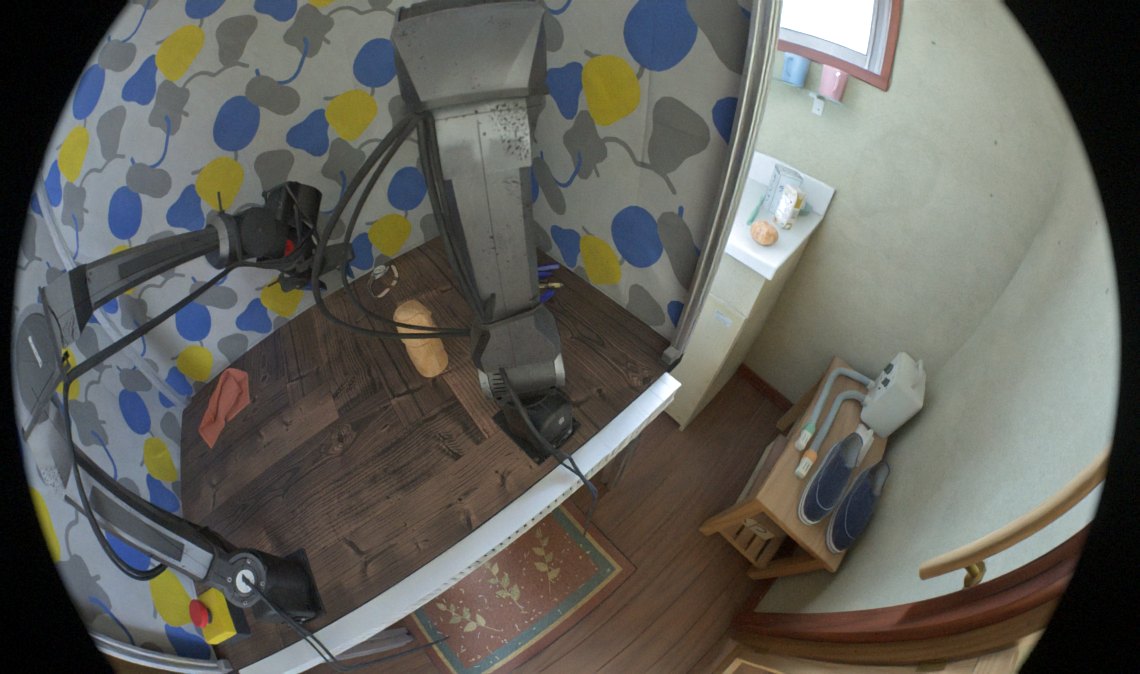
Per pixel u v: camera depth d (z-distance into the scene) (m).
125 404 0.212
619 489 1.027
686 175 0.331
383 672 0.592
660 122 0.313
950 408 0.424
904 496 0.438
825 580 0.504
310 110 0.367
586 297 0.579
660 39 0.243
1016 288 0.245
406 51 0.110
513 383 0.309
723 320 0.731
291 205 0.281
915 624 0.165
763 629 0.549
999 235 0.270
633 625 0.741
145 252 0.103
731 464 1.059
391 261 0.674
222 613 0.167
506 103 0.134
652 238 0.427
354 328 0.221
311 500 0.338
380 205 0.585
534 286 0.233
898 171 0.466
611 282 0.551
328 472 0.367
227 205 0.345
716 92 0.243
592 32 0.288
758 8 0.145
